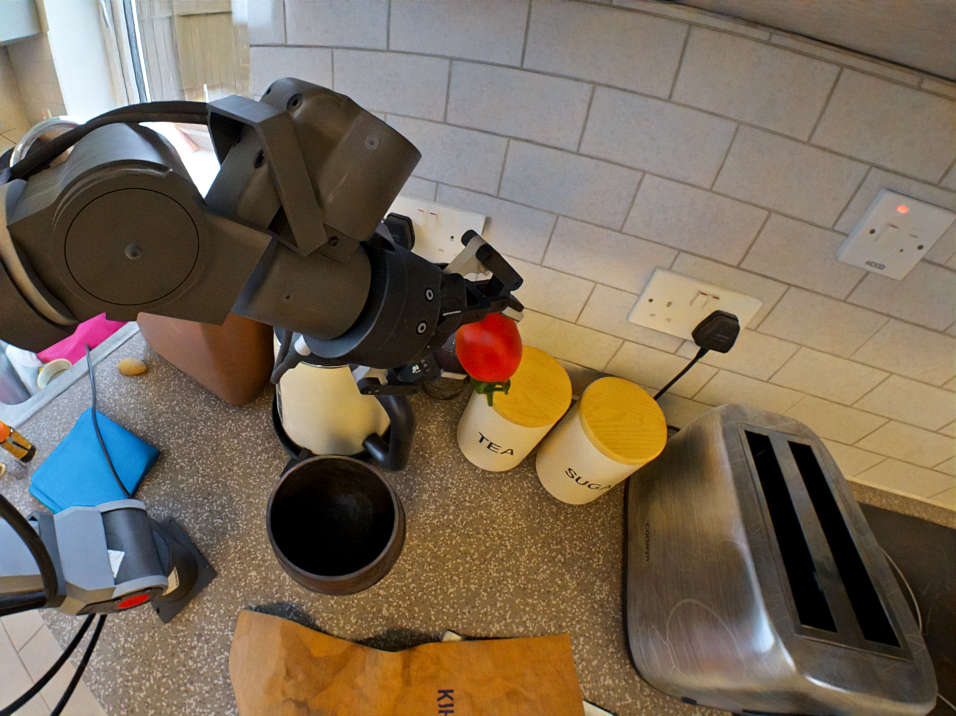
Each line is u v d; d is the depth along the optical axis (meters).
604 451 0.276
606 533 0.299
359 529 0.299
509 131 0.360
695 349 0.340
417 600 0.266
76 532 0.184
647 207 0.314
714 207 0.273
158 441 0.411
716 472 0.211
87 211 0.086
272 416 0.442
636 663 0.174
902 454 0.205
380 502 0.303
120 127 0.120
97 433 0.385
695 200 0.282
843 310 0.220
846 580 0.112
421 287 0.183
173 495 0.351
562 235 0.380
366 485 0.312
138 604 0.188
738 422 0.233
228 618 0.243
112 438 0.387
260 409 0.472
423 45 0.362
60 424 0.403
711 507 0.196
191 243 0.110
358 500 0.318
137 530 0.220
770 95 0.206
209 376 0.449
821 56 0.169
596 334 0.409
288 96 0.128
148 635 0.216
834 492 0.153
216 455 0.405
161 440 0.413
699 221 0.287
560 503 0.342
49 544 0.159
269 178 0.126
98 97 1.016
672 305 0.329
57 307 0.092
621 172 0.315
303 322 0.159
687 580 0.176
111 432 0.394
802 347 0.258
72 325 0.104
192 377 0.500
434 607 0.259
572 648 0.206
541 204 0.377
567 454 0.325
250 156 0.131
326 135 0.131
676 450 0.279
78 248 0.088
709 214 0.279
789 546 0.144
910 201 0.152
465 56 0.346
